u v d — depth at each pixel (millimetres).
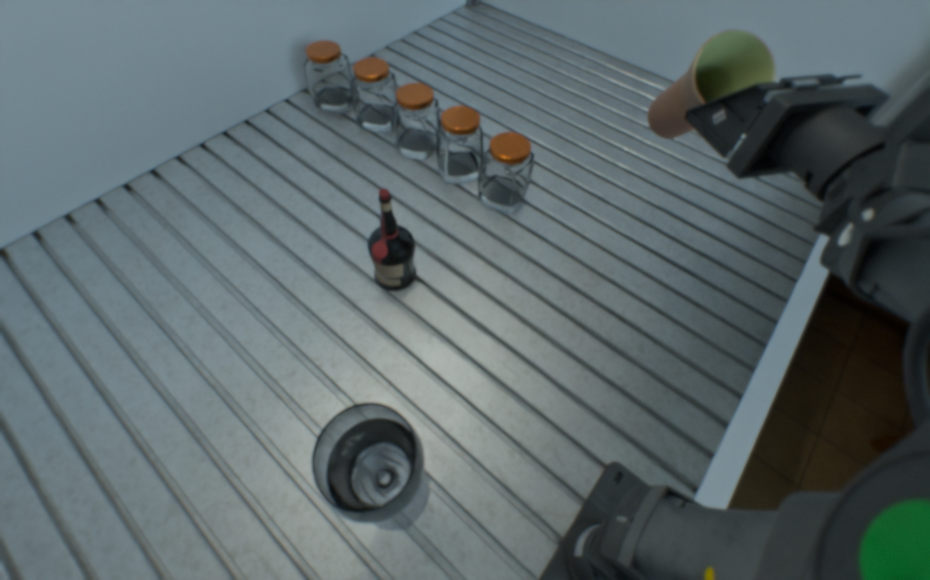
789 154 348
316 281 578
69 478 436
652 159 737
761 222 660
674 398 499
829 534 119
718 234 644
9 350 512
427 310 557
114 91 594
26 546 402
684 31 805
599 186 696
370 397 491
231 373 503
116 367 503
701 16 772
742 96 371
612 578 337
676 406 494
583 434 473
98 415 472
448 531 418
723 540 193
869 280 214
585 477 448
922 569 91
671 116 486
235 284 572
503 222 647
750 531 180
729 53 438
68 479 435
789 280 599
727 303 575
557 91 844
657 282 601
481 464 454
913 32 615
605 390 502
